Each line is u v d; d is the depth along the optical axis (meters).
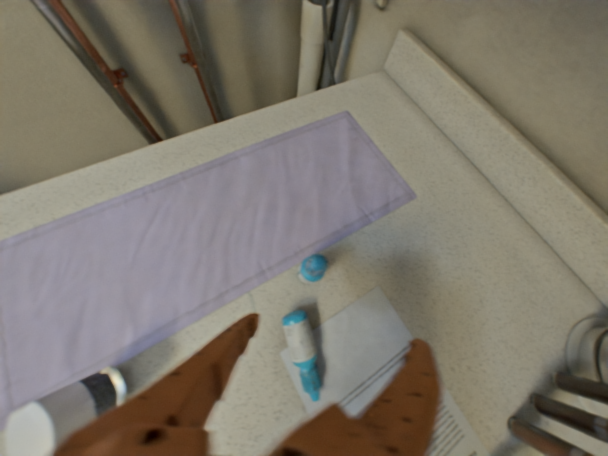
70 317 0.191
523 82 0.241
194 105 0.473
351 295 0.225
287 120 0.305
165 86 0.411
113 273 0.208
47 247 0.210
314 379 0.179
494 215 0.283
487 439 0.191
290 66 0.513
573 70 0.207
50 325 0.187
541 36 0.215
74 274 0.204
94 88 0.357
